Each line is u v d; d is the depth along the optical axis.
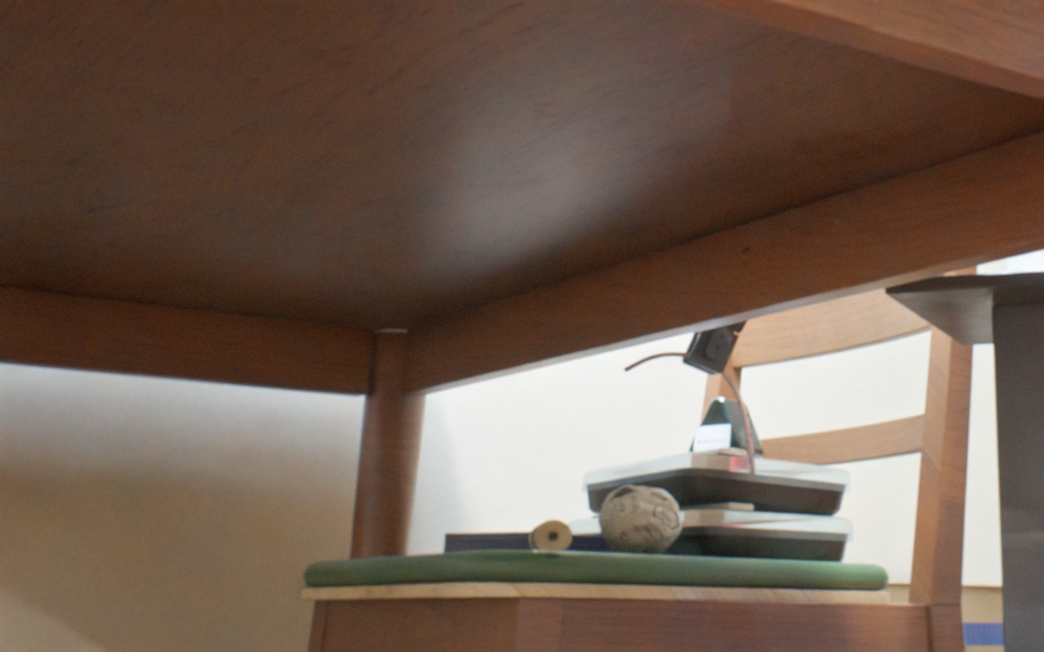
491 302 1.390
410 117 0.880
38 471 1.428
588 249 1.189
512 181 1.007
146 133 0.913
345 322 1.490
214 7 0.724
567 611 1.080
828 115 0.870
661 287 1.175
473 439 1.694
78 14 0.734
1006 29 0.609
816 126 0.890
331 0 0.715
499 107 0.862
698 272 1.141
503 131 0.904
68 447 1.449
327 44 0.769
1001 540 1.029
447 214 1.090
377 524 1.461
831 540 1.326
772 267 1.070
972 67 0.604
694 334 1.305
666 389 1.860
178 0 0.716
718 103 0.852
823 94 0.836
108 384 1.485
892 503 2.018
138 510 1.470
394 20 0.738
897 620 1.236
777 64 0.791
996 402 1.062
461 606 1.128
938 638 1.249
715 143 0.923
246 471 1.540
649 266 1.196
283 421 1.575
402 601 1.212
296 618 1.528
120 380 1.493
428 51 0.778
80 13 0.733
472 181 1.007
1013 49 0.609
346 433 1.611
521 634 1.051
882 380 2.067
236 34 0.757
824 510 1.336
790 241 1.060
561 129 0.899
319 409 1.601
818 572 1.227
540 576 1.070
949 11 0.592
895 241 0.974
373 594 1.193
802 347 1.574
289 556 1.541
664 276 1.176
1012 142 0.911
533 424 1.742
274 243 1.179
